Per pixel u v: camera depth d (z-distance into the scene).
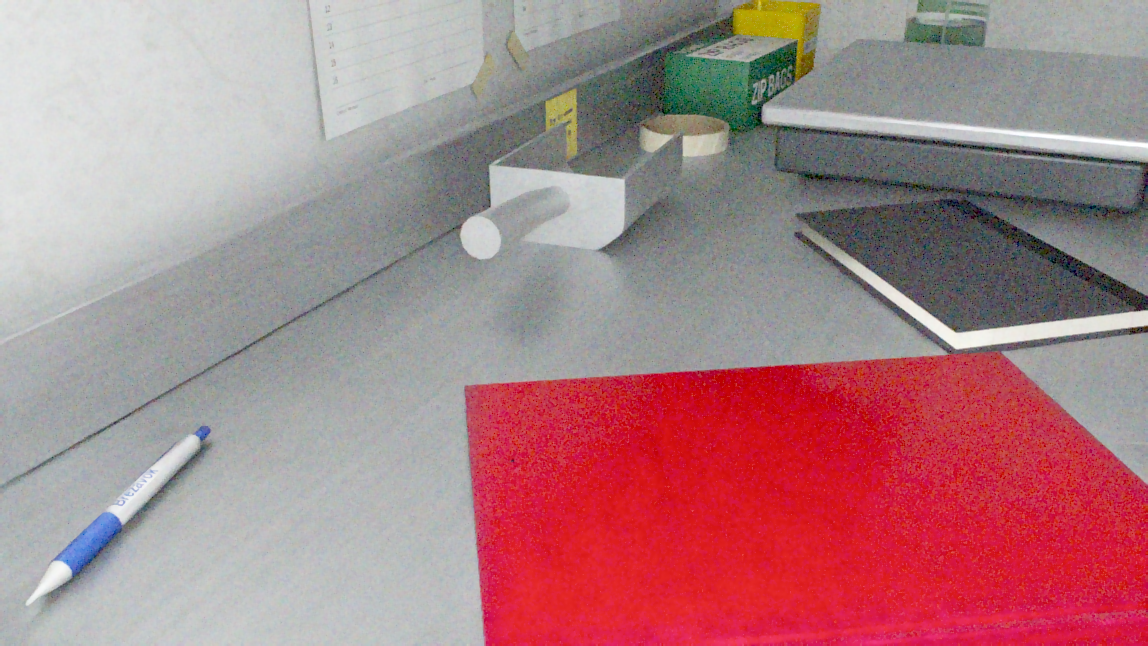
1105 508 0.474
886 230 0.799
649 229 0.858
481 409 0.559
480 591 0.449
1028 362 0.643
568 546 0.452
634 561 0.442
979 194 0.887
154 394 0.606
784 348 0.662
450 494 0.520
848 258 0.771
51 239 0.570
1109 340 0.669
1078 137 0.829
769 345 0.666
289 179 0.729
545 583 0.430
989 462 0.509
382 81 0.801
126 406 0.589
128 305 0.579
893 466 0.506
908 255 0.752
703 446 0.524
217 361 0.647
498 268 0.785
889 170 0.909
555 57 1.041
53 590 0.457
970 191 0.888
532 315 0.709
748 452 0.519
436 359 0.652
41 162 0.557
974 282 0.707
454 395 0.611
